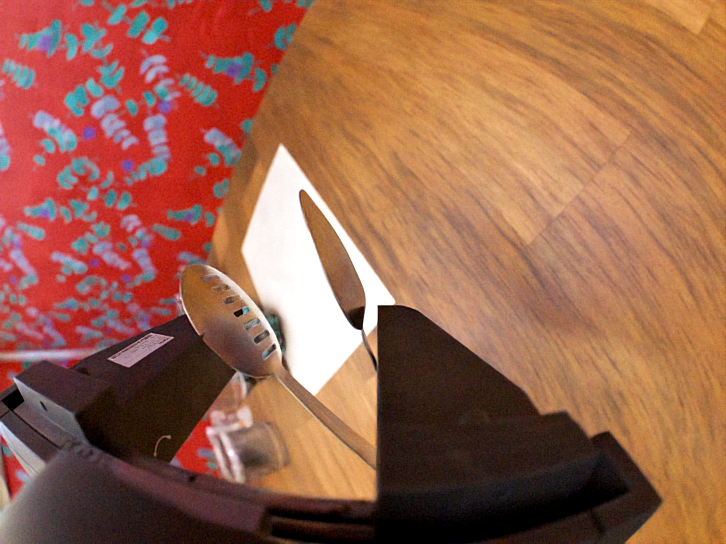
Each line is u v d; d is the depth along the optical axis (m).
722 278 0.072
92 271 0.523
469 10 0.174
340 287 0.087
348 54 0.286
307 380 0.349
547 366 0.151
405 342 0.083
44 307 0.485
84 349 0.687
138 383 0.056
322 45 0.326
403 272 0.237
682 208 0.091
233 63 0.382
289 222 0.373
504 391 0.057
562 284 0.147
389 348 0.079
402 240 0.238
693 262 0.087
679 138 0.086
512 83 0.160
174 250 0.629
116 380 0.055
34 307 0.461
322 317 0.321
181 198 0.536
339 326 0.299
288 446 0.403
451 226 0.204
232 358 0.090
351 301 0.091
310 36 0.350
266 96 0.450
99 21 0.204
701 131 0.073
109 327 0.689
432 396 0.058
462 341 0.197
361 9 0.269
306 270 0.343
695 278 0.086
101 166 0.379
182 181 0.508
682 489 0.065
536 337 0.158
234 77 0.403
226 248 0.579
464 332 0.196
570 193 0.141
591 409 0.127
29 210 0.322
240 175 0.522
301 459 0.375
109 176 0.403
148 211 0.511
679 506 0.062
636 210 0.112
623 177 0.116
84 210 0.413
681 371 0.088
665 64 0.080
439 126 0.207
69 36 0.187
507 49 0.158
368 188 0.266
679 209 0.092
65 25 0.169
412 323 0.096
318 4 0.340
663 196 0.099
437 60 0.203
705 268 0.081
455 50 0.189
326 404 0.321
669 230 0.098
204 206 0.584
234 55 0.372
